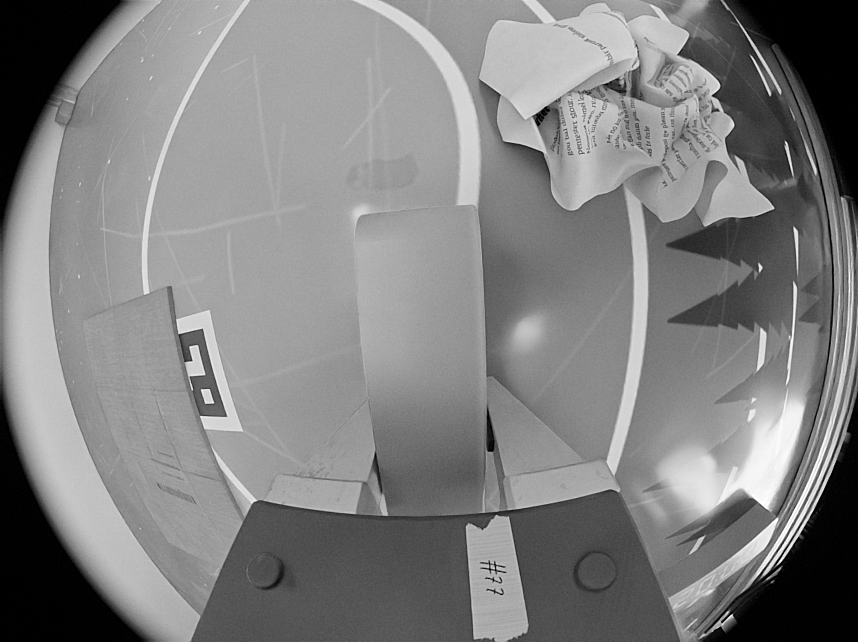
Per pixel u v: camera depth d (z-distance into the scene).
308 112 0.122
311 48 0.116
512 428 0.077
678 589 0.106
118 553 0.169
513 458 0.065
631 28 0.074
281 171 0.126
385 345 0.066
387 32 0.112
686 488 0.124
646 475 0.126
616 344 0.121
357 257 0.064
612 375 0.122
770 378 0.110
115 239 0.145
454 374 0.065
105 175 0.142
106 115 0.137
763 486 0.117
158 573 0.219
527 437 0.072
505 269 0.122
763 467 0.115
